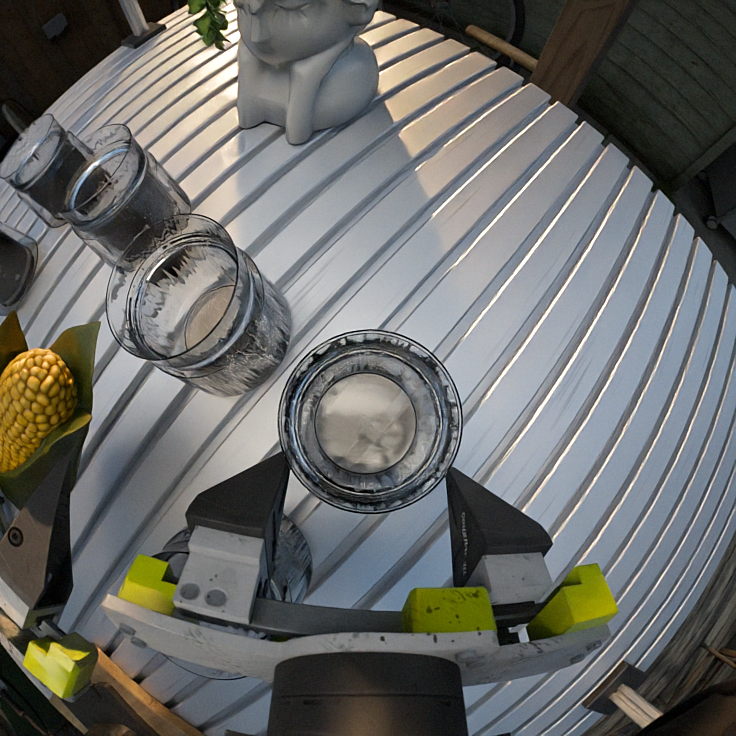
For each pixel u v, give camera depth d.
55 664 0.059
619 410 0.245
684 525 0.232
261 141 0.269
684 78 0.647
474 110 0.283
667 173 1.107
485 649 0.073
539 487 0.237
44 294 0.244
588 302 0.257
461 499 0.137
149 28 0.296
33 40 0.530
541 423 0.242
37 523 0.086
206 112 0.274
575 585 0.094
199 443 0.232
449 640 0.073
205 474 0.229
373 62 0.240
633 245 0.270
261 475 0.134
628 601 0.221
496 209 0.278
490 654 0.075
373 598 0.228
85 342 0.119
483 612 0.082
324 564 0.235
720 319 0.274
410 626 0.080
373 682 0.062
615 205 0.274
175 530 0.222
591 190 0.275
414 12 1.290
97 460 0.226
